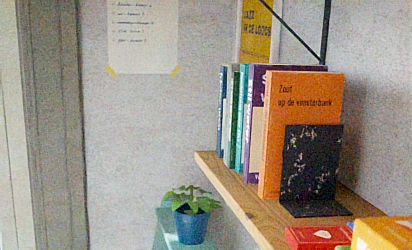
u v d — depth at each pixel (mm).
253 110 945
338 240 719
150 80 1685
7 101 1726
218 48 1693
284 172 885
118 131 1725
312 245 706
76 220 1771
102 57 1627
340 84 871
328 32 1044
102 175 1768
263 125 891
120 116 1708
